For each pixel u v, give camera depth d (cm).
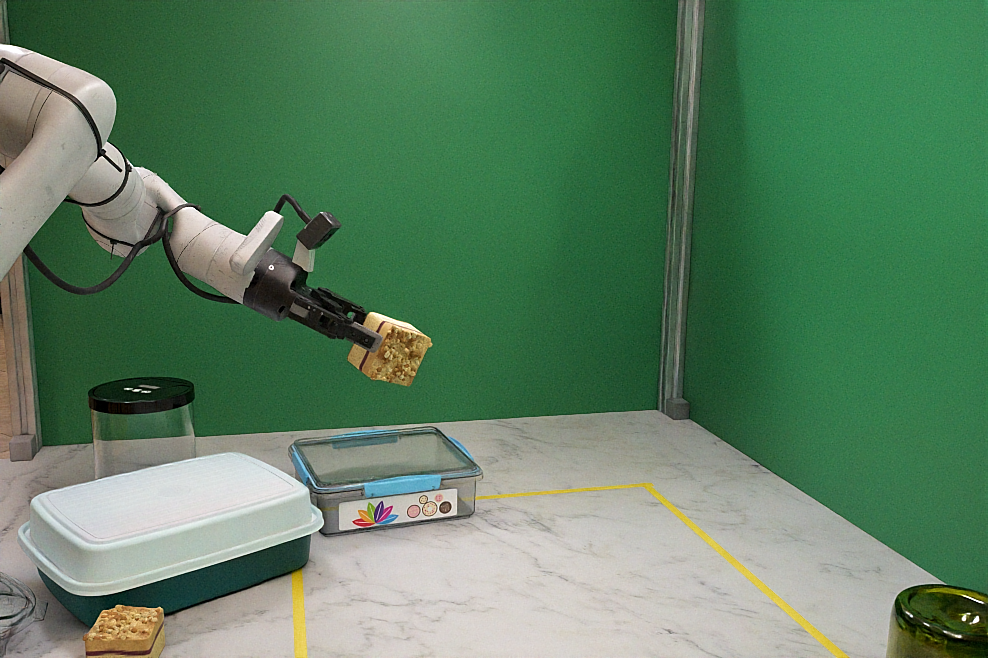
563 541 139.6
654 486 162.2
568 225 194.5
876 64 138.5
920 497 132.6
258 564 123.0
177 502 122.1
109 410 142.4
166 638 111.2
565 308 197.8
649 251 200.0
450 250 189.3
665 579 128.2
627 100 192.4
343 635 112.6
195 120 172.8
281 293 109.7
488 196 189.1
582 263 196.8
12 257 76.8
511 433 189.6
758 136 170.7
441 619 116.7
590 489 160.2
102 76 167.5
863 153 142.1
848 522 148.4
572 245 195.5
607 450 180.3
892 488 138.3
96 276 173.8
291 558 126.7
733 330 181.9
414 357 113.9
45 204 78.7
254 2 171.3
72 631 112.4
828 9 149.3
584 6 186.4
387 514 141.5
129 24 167.0
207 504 121.6
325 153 179.6
